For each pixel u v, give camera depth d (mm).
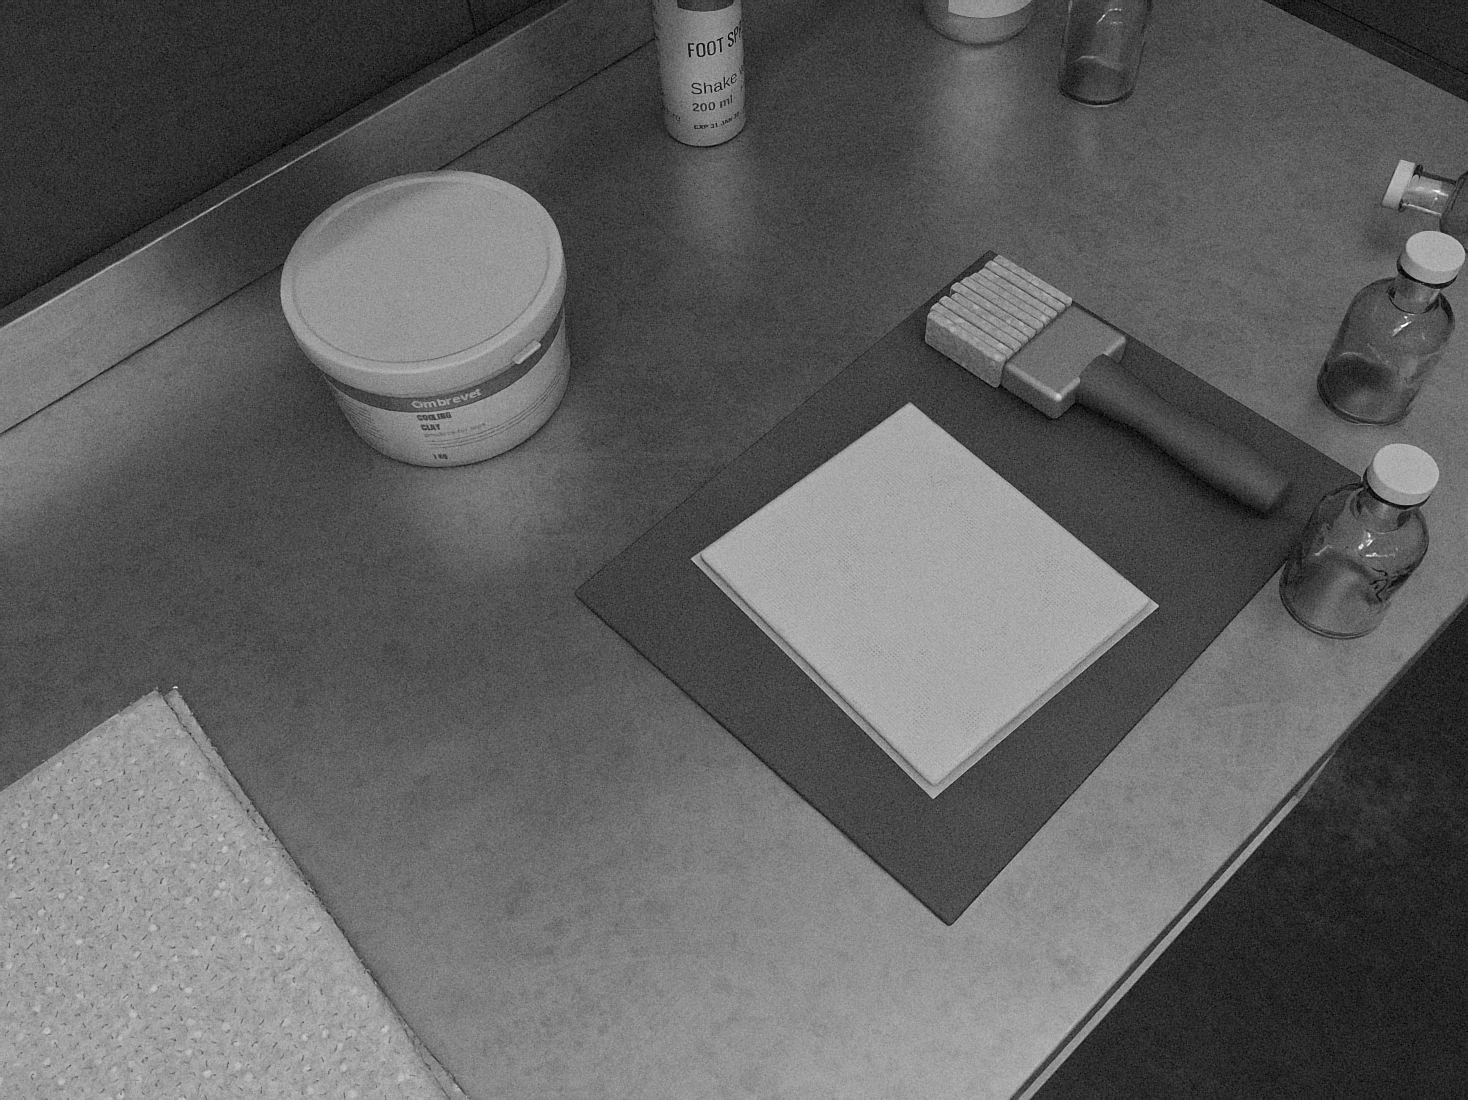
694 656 661
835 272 803
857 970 578
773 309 789
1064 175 840
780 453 726
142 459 747
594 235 828
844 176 847
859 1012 569
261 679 668
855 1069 557
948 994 571
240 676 670
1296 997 1438
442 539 710
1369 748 1589
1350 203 816
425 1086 550
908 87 891
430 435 709
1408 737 1594
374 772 638
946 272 799
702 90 831
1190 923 1486
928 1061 557
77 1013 572
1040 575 669
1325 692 640
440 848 616
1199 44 903
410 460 733
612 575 688
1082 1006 566
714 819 618
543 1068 562
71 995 576
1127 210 821
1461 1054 1400
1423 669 1642
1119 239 808
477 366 669
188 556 710
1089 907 589
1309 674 646
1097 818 611
